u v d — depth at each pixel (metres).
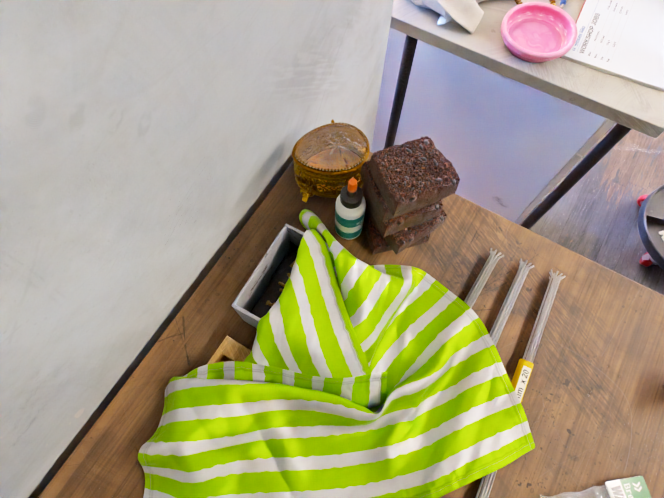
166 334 0.490
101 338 0.417
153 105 0.325
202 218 0.472
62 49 0.244
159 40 0.300
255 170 0.528
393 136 1.096
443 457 0.427
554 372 0.471
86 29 0.250
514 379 0.459
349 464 0.437
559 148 1.009
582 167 0.855
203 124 0.390
